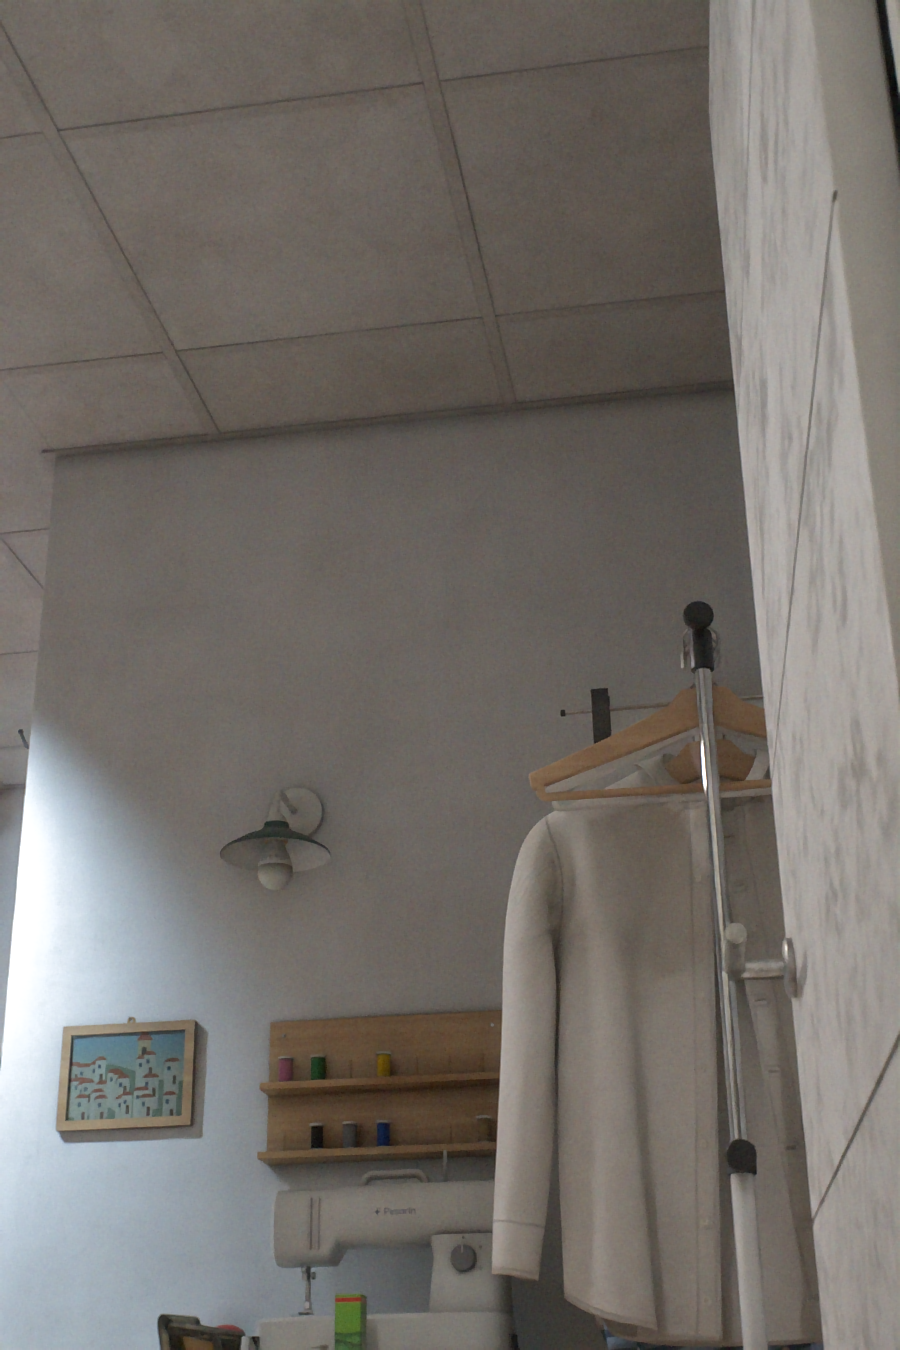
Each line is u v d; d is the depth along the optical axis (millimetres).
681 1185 2092
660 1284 2059
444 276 3071
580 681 3202
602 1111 2099
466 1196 2618
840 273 881
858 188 887
